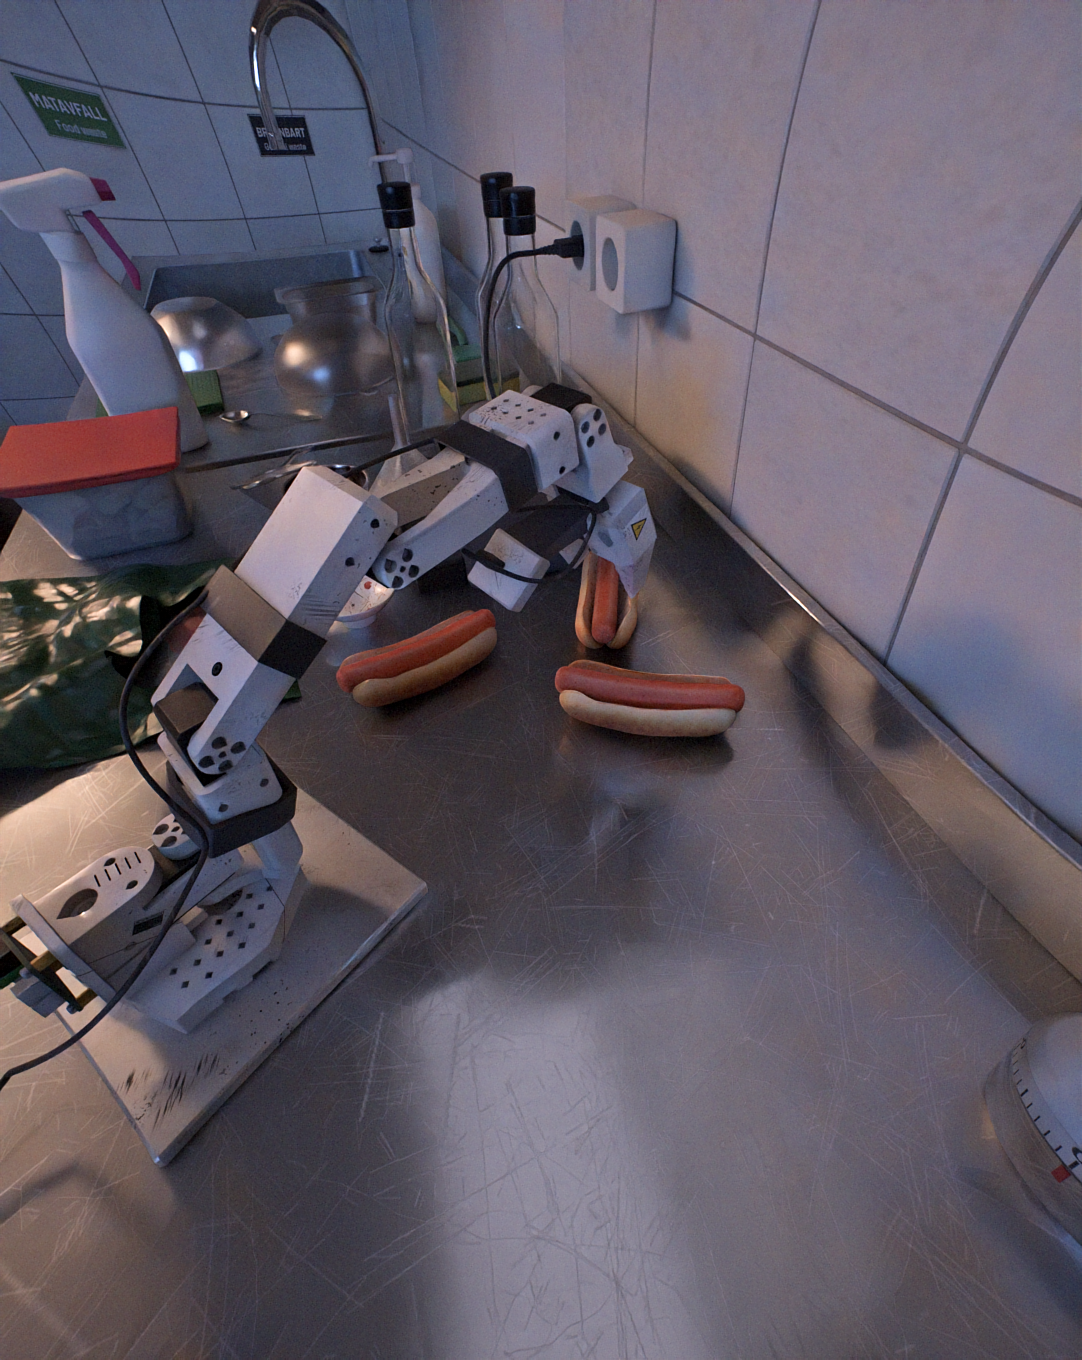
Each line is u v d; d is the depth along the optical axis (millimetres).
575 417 379
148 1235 311
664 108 550
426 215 1155
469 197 1160
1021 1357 284
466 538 357
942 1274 292
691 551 645
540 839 434
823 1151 311
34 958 324
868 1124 318
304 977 367
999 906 388
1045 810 365
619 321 715
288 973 369
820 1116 320
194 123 1918
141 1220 315
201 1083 335
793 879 405
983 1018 348
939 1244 296
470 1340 281
